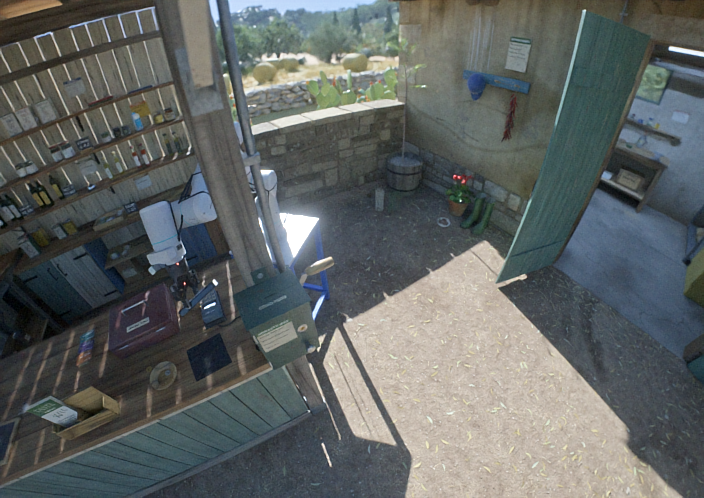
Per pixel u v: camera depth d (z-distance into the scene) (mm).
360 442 1391
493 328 1934
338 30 22477
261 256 678
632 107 2926
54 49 1203
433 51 2616
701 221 2545
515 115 2179
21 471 496
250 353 930
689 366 1319
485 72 2232
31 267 1531
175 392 794
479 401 1518
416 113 3283
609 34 988
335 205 3367
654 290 1979
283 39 26586
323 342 1946
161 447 904
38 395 702
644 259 2326
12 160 1352
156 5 289
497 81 2095
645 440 1082
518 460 1195
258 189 613
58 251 1646
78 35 1251
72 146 1607
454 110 2763
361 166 3558
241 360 907
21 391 700
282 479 1223
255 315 637
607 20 935
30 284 1578
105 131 1719
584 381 1482
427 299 2207
